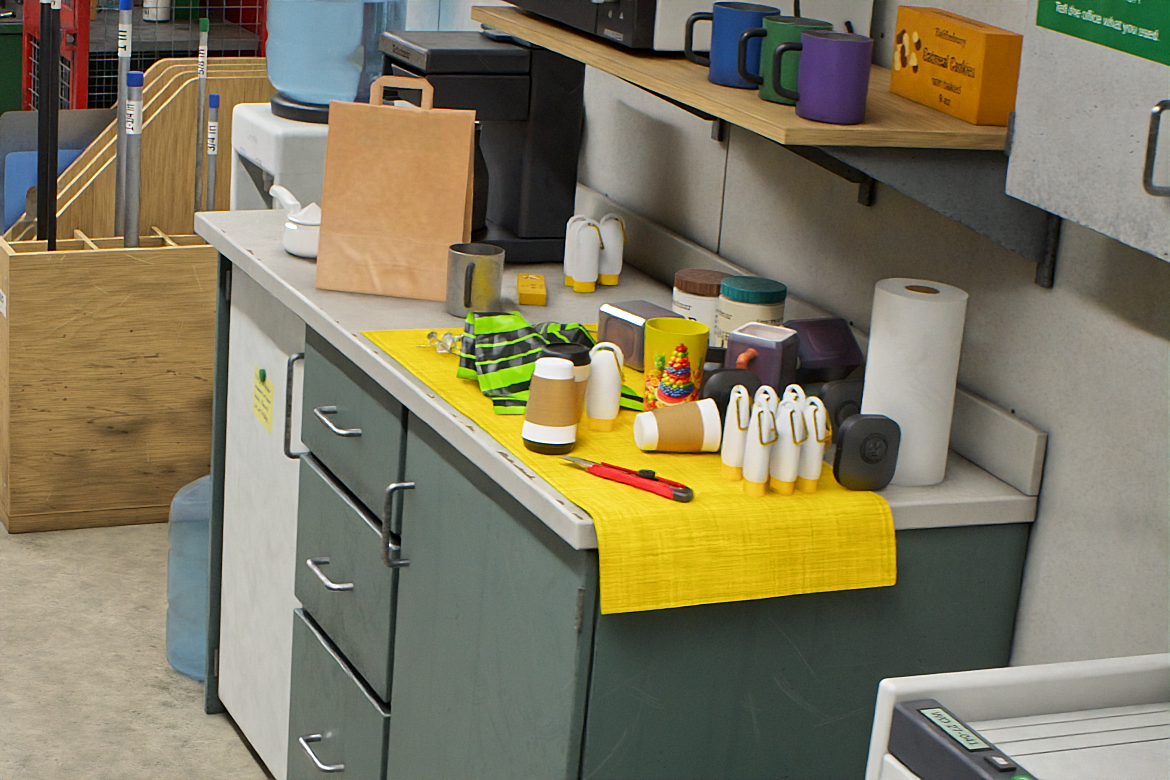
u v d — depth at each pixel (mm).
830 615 2847
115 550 5162
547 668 2845
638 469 2850
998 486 2886
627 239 3831
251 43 5514
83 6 5319
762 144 3423
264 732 4119
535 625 2867
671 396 2984
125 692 4484
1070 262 2751
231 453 4148
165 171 5206
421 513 3194
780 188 3389
